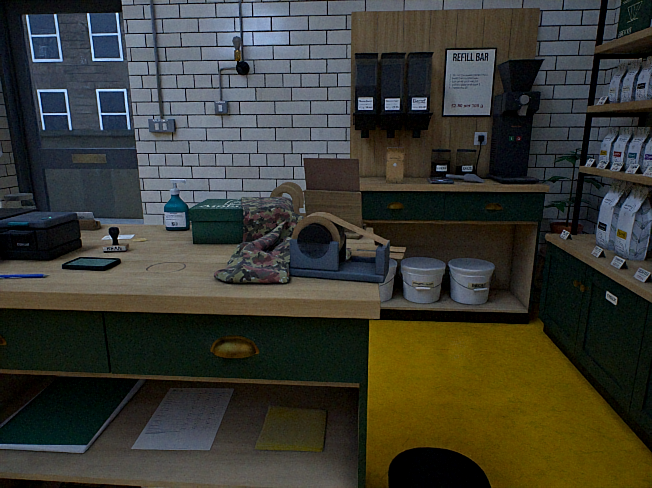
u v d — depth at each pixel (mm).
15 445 1209
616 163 2247
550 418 1991
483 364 2450
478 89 2972
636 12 2194
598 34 2409
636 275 1898
